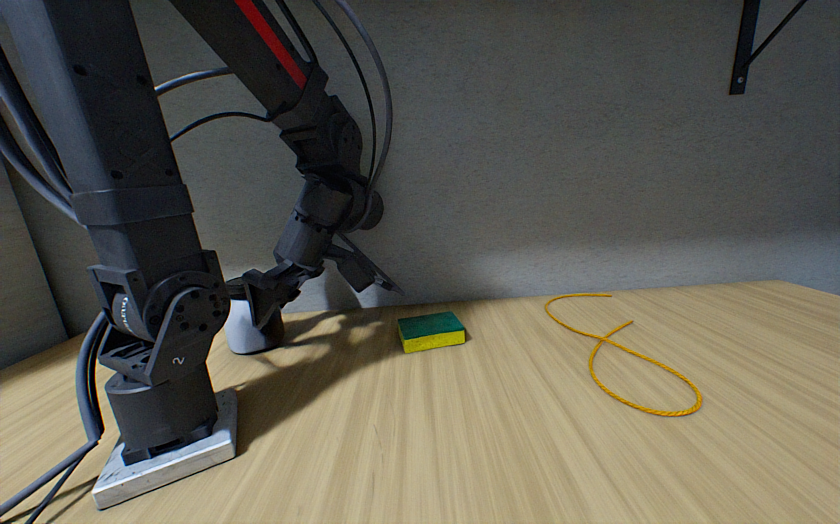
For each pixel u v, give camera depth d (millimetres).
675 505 203
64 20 182
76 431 297
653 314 469
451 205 520
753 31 474
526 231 537
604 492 213
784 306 471
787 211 549
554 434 263
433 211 521
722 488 212
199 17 270
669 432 259
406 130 489
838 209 553
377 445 262
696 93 495
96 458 265
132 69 210
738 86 492
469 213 525
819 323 417
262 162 490
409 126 487
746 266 571
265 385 351
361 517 206
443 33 459
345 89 471
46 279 505
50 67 184
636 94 491
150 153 220
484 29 460
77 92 189
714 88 494
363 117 481
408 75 470
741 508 199
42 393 359
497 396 312
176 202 235
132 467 232
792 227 557
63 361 428
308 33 451
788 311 455
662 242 553
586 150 508
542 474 229
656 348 380
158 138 225
